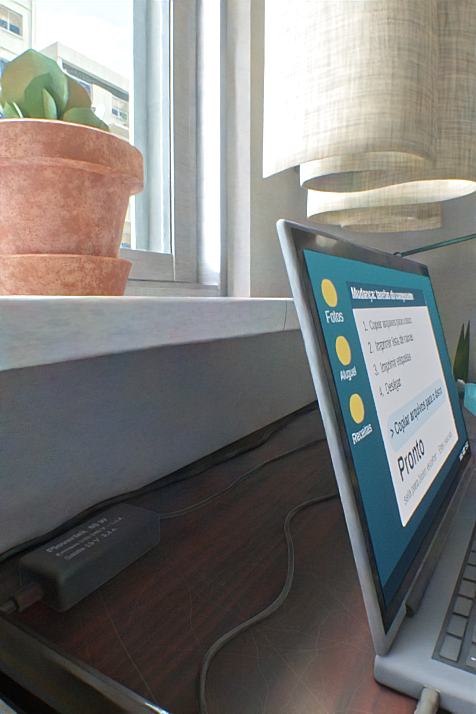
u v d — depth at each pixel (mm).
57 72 241
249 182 670
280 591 301
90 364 436
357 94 275
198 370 590
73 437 424
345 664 236
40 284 242
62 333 197
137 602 289
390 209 494
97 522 340
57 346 195
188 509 411
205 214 691
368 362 273
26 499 384
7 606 261
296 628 265
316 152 295
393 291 354
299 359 872
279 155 323
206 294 662
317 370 220
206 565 332
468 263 1507
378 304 314
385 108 271
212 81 658
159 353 522
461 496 390
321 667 235
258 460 556
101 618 272
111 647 248
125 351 232
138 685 222
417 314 404
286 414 838
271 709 209
